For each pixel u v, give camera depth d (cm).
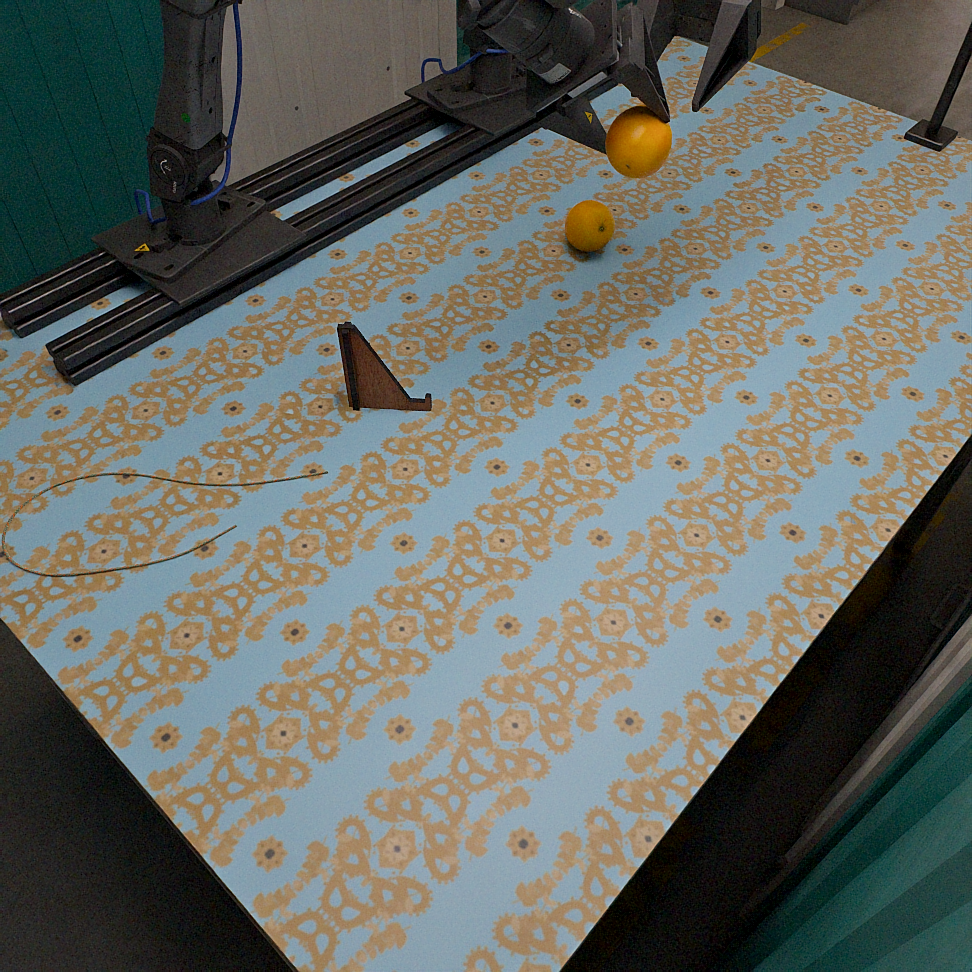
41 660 75.4
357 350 89.6
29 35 164.7
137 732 71.2
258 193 117.3
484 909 62.7
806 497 88.2
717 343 103.6
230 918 138.3
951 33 359.5
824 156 132.2
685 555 83.4
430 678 74.6
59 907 139.1
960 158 132.2
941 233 119.1
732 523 86.0
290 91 215.0
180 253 104.8
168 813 67.0
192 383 98.2
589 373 100.0
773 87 146.8
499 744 70.8
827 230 119.3
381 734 71.3
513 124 128.7
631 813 67.3
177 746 70.5
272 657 75.8
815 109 141.9
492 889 63.6
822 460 91.5
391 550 83.4
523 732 71.5
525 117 129.9
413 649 76.5
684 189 125.7
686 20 87.6
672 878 142.9
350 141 125.7
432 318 106.1
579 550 83.6
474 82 132.2
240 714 72.3
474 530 85.1
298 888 63.5
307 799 67.8
